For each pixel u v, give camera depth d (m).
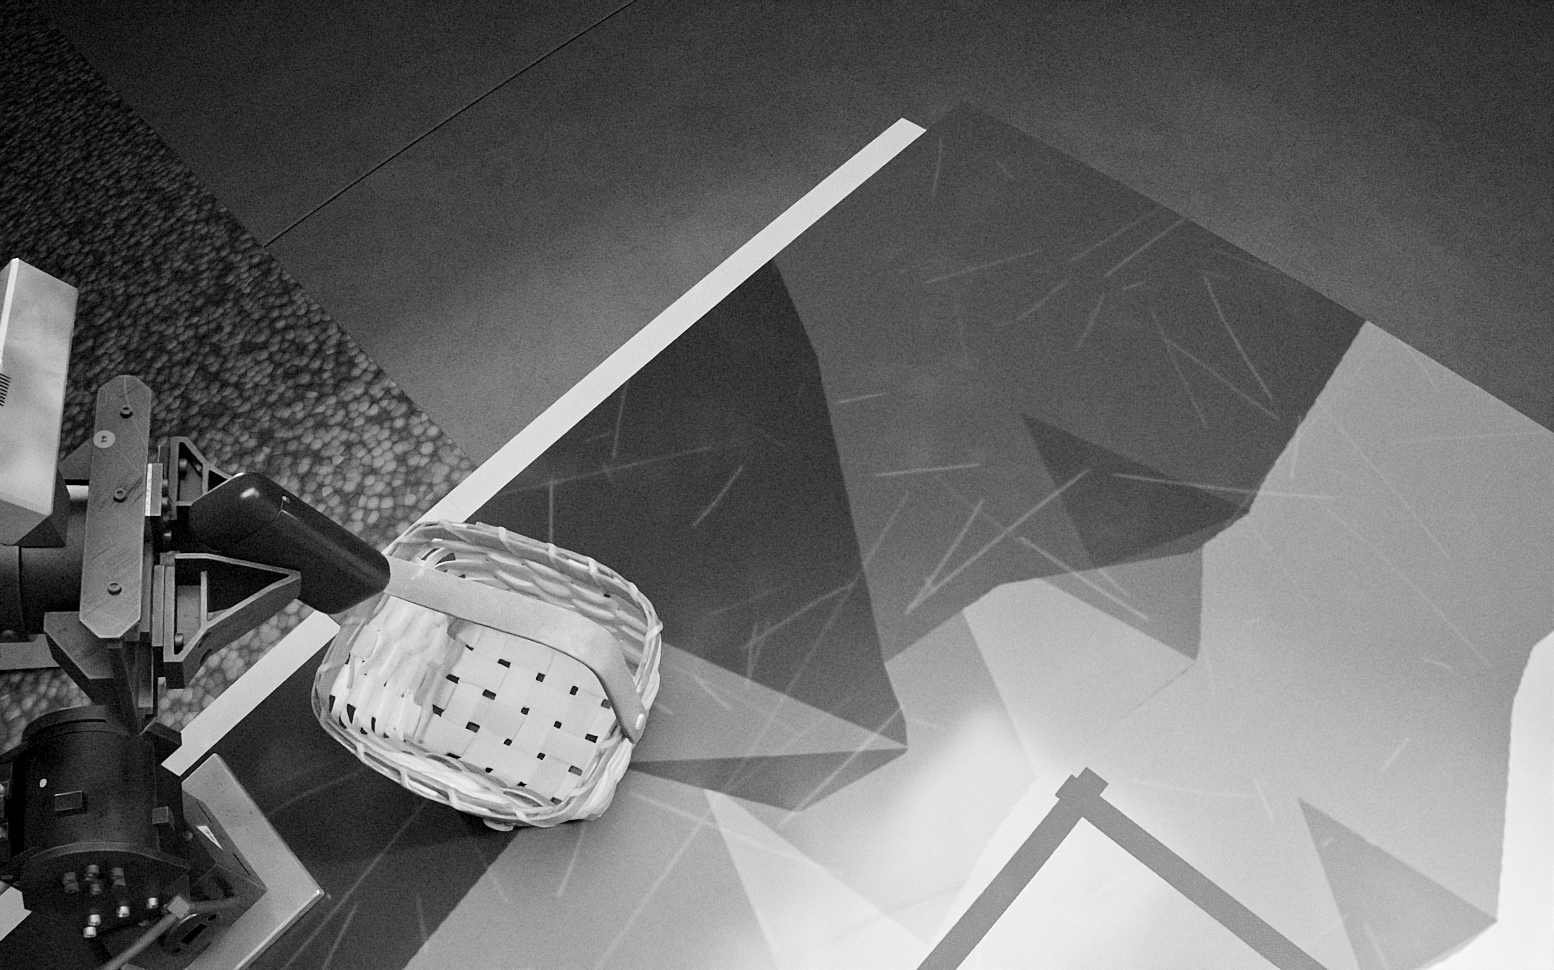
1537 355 1.820
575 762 0.731
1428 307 1.896
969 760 0.710
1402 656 0.714
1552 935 0.608
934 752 0.716
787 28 2.459
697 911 0.676
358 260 2.203
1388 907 0.631
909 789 0.704
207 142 2.477
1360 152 2.111
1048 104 2.250
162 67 2.676
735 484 0.836
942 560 0.787
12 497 0.304
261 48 2.658
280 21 2.714
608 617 0.708
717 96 2.354
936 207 0.965
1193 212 2.059
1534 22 2.295
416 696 0.738
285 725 0.766
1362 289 1.929
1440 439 0.798
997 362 0.872
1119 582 0.765
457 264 2.165
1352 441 0.804
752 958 0.658
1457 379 0.824
